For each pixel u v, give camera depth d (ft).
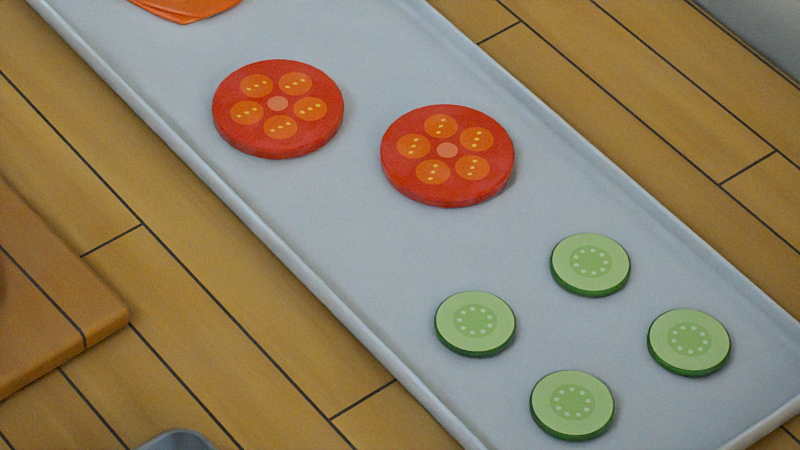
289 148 4.031
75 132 4.106
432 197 3.954
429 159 4.015
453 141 4.046
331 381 3.720
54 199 3.993
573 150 4.060
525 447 3.621
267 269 3.884
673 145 4.094
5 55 4.242
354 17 4.306
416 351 3.752
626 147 4.090
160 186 4.016
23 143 4.086
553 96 4.178
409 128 4.067
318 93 4.127
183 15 4.293
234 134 4.054
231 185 4.005
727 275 3.841
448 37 4.250
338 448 3.628
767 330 3.790
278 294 3.846
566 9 4.340
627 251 3.906
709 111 4.154
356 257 3.892
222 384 3.714
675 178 4.039
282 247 3.853
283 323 3.803
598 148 4.088
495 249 3.907
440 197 3.953
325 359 3.751
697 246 3.877
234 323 3.802
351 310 3.757
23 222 3.894
